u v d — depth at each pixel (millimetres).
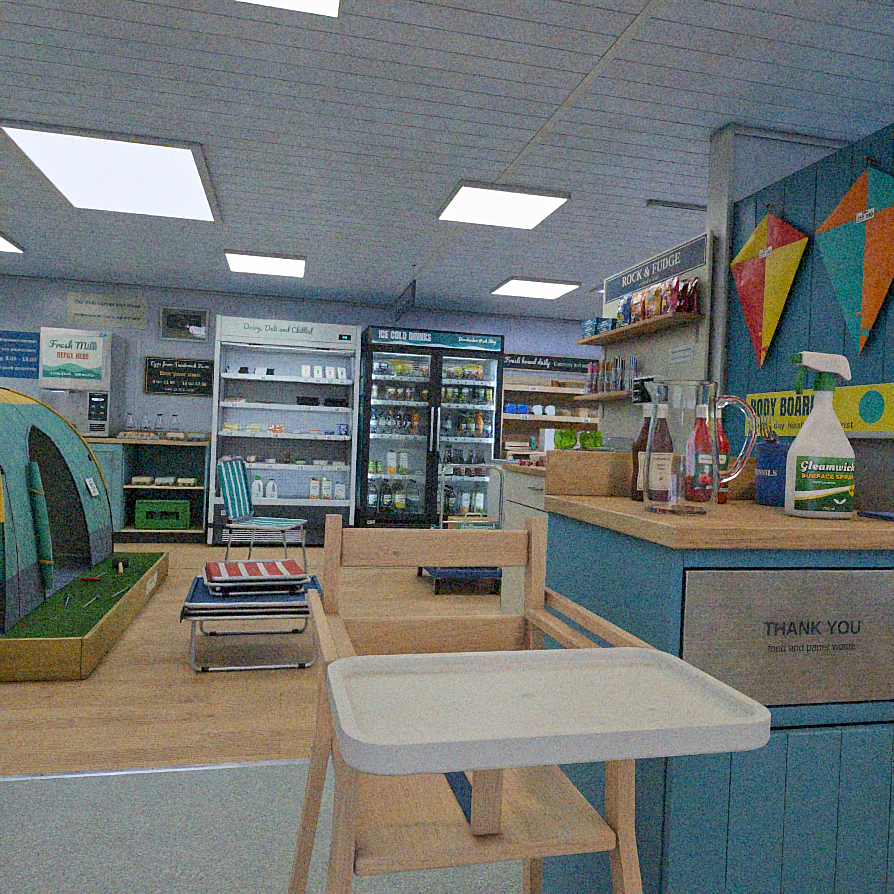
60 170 3749
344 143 3280
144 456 6810
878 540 1048
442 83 2687
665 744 624
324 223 4547
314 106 2920
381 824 868
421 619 1146
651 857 1021
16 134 3300
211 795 2021
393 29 2343
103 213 4526
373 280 6171
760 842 1013
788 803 1022
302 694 2826
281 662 3206
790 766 1022
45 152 3506
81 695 2722
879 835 1057
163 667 3076
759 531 1004
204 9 2274
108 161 3592
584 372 7752
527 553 1186
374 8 2231
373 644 1128
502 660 818
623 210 4057
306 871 1120
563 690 753
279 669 3111
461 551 1159
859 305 2227
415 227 4553
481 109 2886
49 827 1829
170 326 6849
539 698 726
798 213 2545
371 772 570
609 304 3854
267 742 2379
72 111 3059
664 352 3275
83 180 3889
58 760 2192
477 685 757
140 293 6791
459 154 3352
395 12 2248
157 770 2151
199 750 2299
